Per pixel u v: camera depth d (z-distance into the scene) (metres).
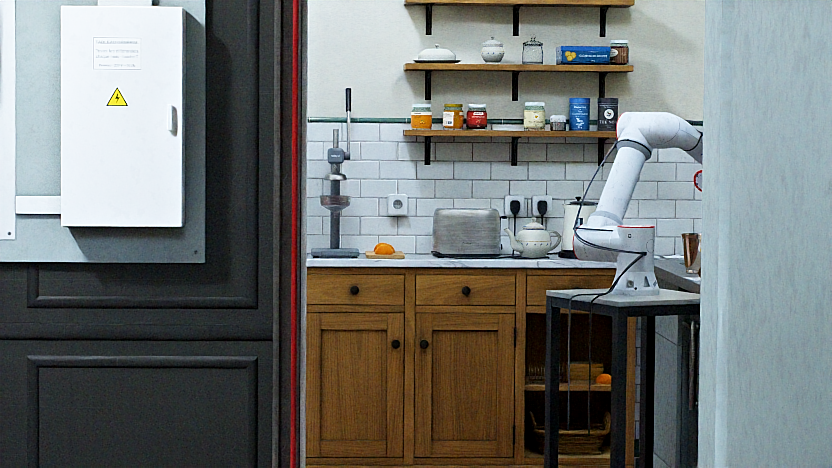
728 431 2.260
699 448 2.415
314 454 8.053
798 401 1.931
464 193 8.368
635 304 6.221
